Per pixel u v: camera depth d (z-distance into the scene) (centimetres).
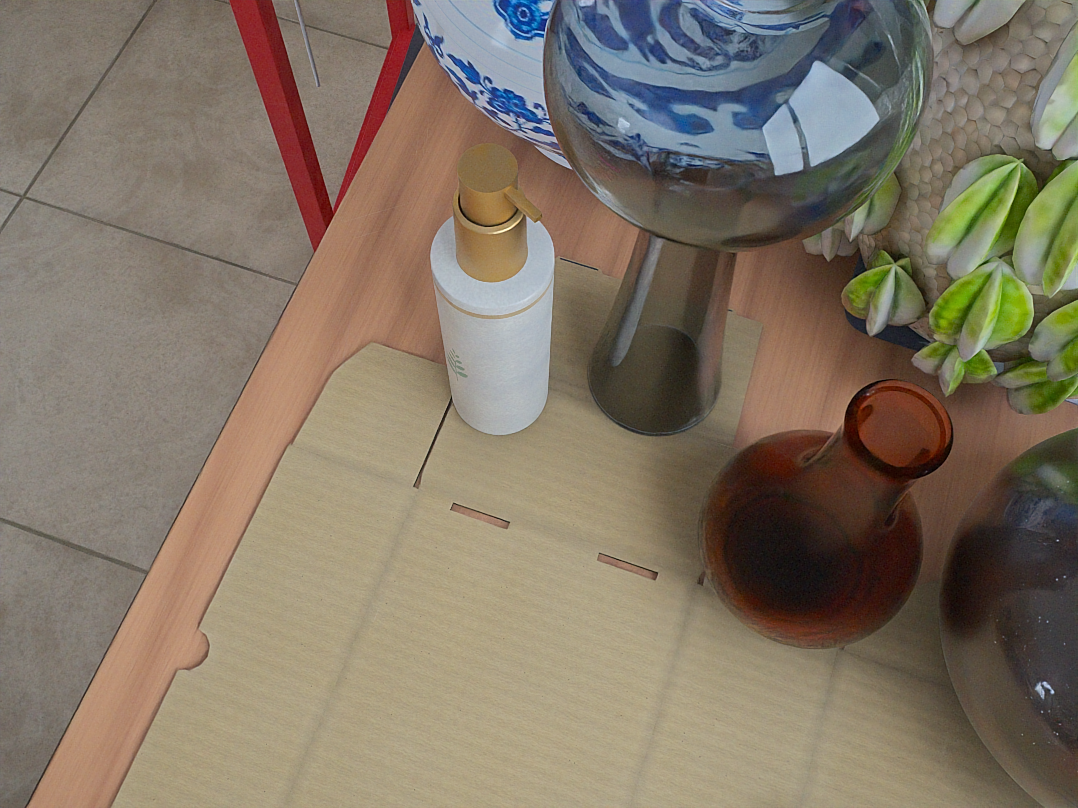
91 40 169.1
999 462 58.8
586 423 59.1
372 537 56.3
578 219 65.2
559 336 61.4
